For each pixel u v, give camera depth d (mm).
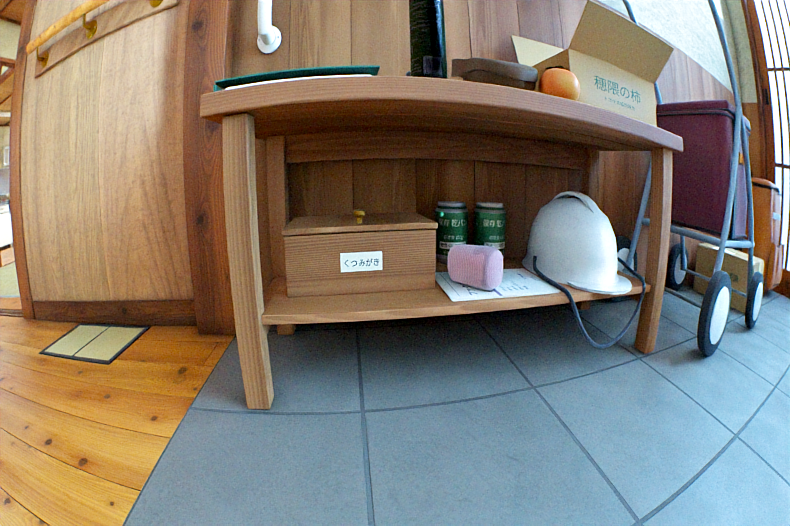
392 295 557
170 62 664
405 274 573
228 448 407
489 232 704
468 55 730
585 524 261
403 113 512
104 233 725
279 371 609
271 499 335
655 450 318
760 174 766
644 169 823
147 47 645
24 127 607
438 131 716
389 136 709
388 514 323
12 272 1489
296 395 539
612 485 296
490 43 726
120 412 432
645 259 884
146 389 508
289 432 451
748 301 501
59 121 636
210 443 410
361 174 767
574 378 529
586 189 767
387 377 591
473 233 746
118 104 663
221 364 621
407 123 615
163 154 709
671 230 656
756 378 334
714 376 407
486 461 385
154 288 770
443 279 621
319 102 411
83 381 487
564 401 474
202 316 737
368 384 572
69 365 528
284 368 620
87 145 670
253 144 449
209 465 371
